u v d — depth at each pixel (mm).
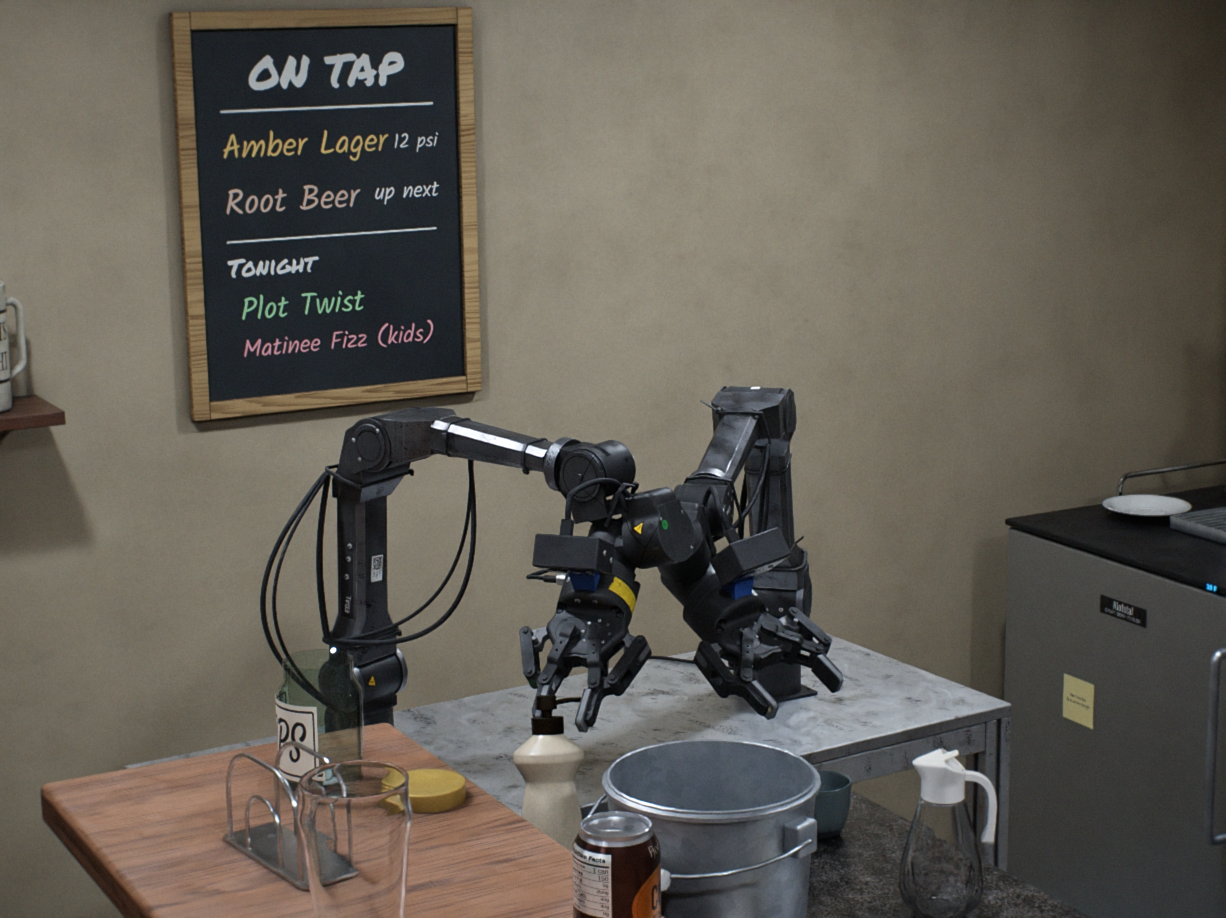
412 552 3467
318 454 3361
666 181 3567
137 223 3165
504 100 3406
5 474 3138
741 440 2510
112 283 3163
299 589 3386
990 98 3847
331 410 3359
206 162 3187
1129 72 3984
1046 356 4009
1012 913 2179
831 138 3704
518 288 3474
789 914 1990
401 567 3462
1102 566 3652
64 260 3124
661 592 3702
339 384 3347
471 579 3525
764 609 2344
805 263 3723
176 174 3180
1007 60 3850
